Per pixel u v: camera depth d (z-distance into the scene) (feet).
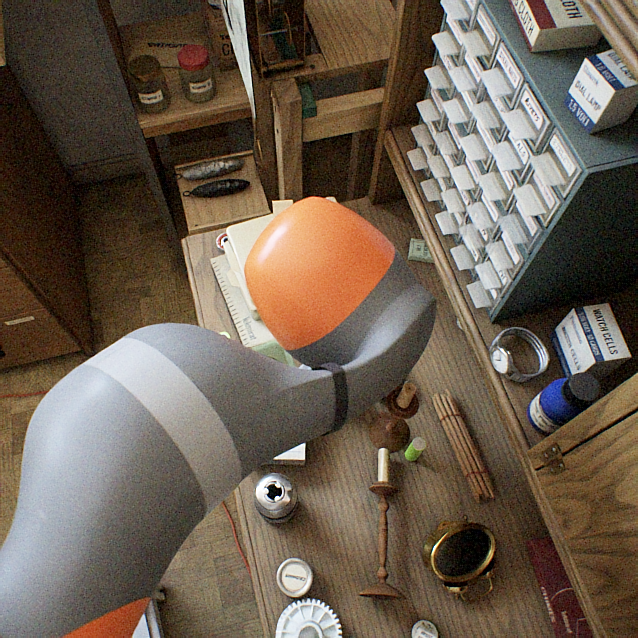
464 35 2.203
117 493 1.081
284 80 2.757
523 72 1.738
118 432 1.125
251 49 2.877
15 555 1.020
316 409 1.377
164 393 1.186
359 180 4.649
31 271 4.191
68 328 4.881
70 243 5.483
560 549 2.055
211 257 3.246
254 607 4.497
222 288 3.107
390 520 2.629
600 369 2.120
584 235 1.876
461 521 2.526
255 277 1.536
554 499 2.006
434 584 2.513
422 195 2.659
